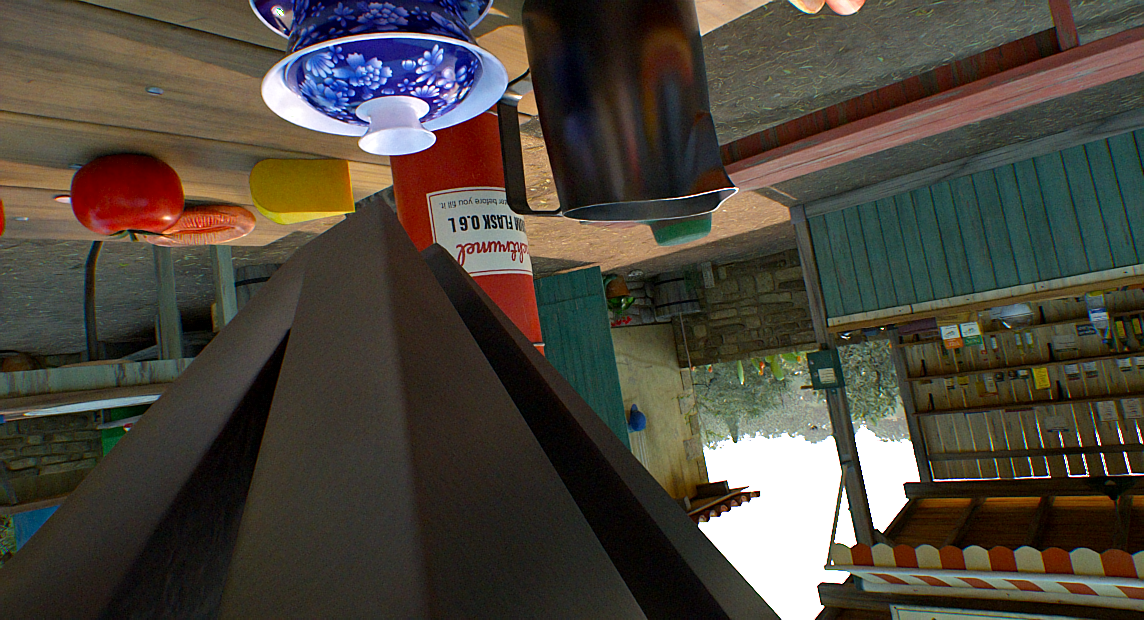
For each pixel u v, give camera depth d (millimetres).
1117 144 4003
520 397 60
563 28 347
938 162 4514
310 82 289
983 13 2375
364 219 62
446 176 441
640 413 7399
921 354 6702
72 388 2025
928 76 1877
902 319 4697
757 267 7771
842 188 4823
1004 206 4355
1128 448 5716
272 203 535
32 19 326
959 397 6507
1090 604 4028
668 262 7024
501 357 63
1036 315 6123
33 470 6356
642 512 51
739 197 4578
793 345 7531
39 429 6452
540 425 58
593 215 407
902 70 2789
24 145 453
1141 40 1514
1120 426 5769
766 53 2412
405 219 454
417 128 298
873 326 4896
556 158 361
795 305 7513
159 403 51
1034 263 4262
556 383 62
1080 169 4112
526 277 458
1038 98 1814
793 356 9899
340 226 66
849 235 4937
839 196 4962
